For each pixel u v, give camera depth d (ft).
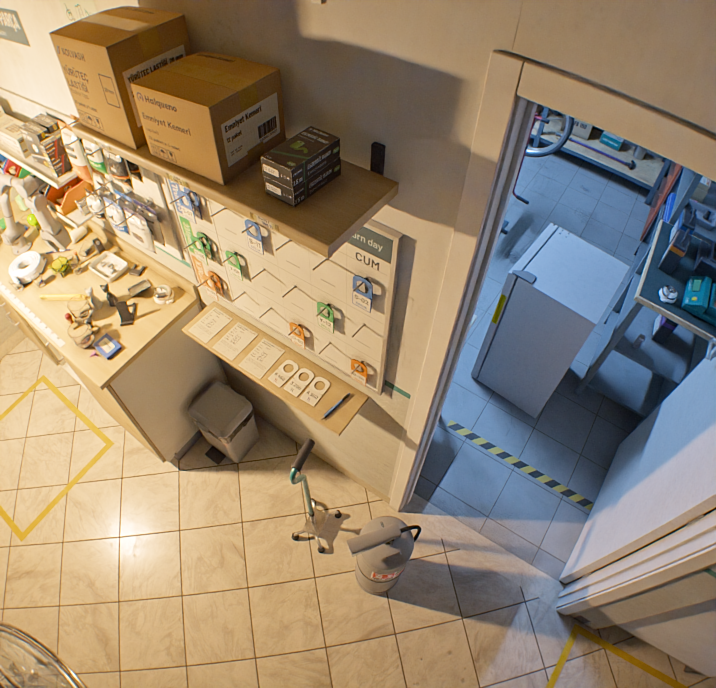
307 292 4.643
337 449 7.355
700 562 3.855
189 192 4.575
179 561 7.038
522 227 11.873
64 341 5.932
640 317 8.149
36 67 4.841
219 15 2.937
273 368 5.663
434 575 7.091
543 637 6.540
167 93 2.671
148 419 6.742
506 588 6.979
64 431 8.196
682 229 7.088
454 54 2.301
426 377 4.477
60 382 8.795
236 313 6.111
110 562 6.933
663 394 8.513
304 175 2.785
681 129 1.863
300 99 3.104
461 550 7.324
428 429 5.422
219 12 2.918
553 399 8.980
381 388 5.074
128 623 6.425
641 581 4.706
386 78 2.632
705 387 5.526
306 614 6.697
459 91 2.438
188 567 6.995
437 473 8.072
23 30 4.439
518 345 7.771
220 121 2.680
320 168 2.879
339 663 6.311
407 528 5.333
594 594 5.703
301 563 7.136
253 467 8.017
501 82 2.228
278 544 7.290
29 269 6.440
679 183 8.809
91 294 6.044
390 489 7.227
